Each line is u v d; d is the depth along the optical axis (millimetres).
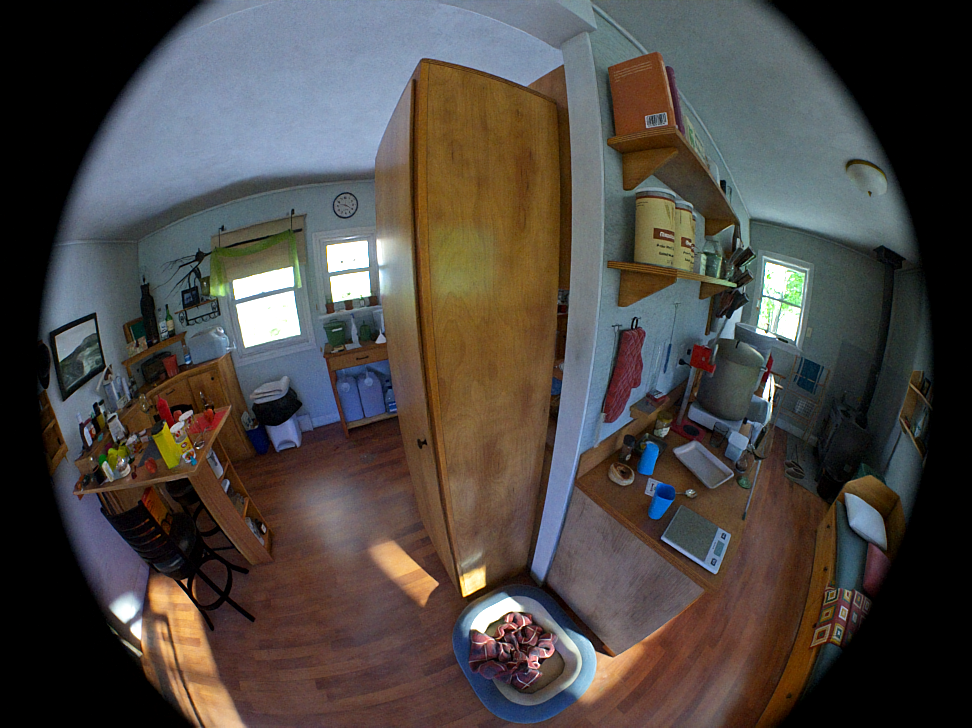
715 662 454
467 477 770
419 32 452
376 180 796
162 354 1200
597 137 468
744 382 807
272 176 1338
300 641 704
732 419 874
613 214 559
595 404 756
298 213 1836
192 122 333
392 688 617
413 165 459
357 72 603
